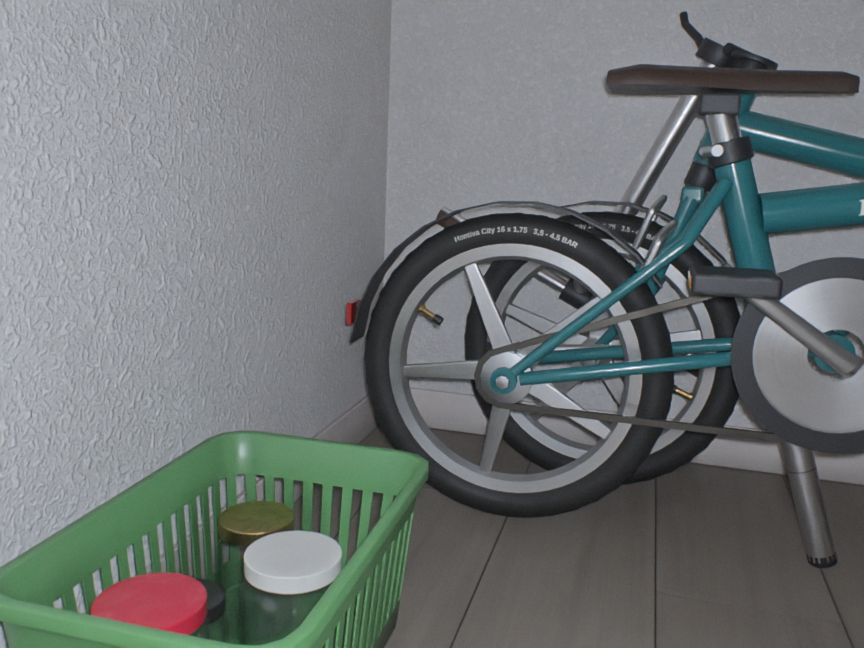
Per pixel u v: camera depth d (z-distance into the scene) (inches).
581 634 31.43
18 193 22.33
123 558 26.64
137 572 27.45
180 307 30.65
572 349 41.56
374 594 26.73
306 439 32.82
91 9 24.47
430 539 38.79
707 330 42.46
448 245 39.42
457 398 53.77
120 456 27.88
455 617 32.24
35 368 23.57
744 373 35.37
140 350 28.44
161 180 28.73
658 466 44.27
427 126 51.33
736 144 34.95
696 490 46.08
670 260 35.62
